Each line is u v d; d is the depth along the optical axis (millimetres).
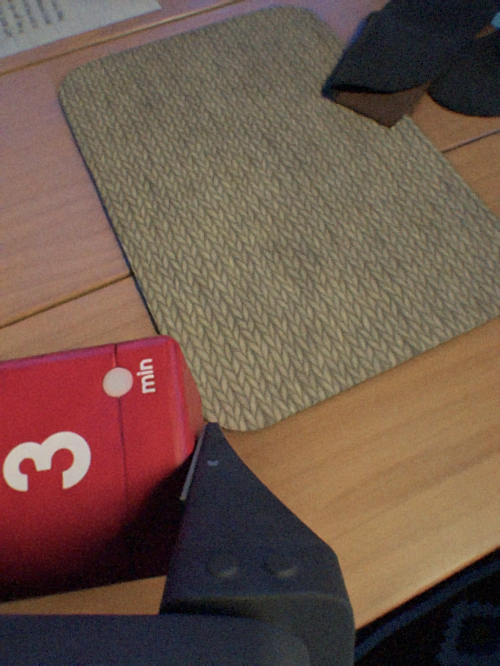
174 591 65
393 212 222
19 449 120
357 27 285
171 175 234
